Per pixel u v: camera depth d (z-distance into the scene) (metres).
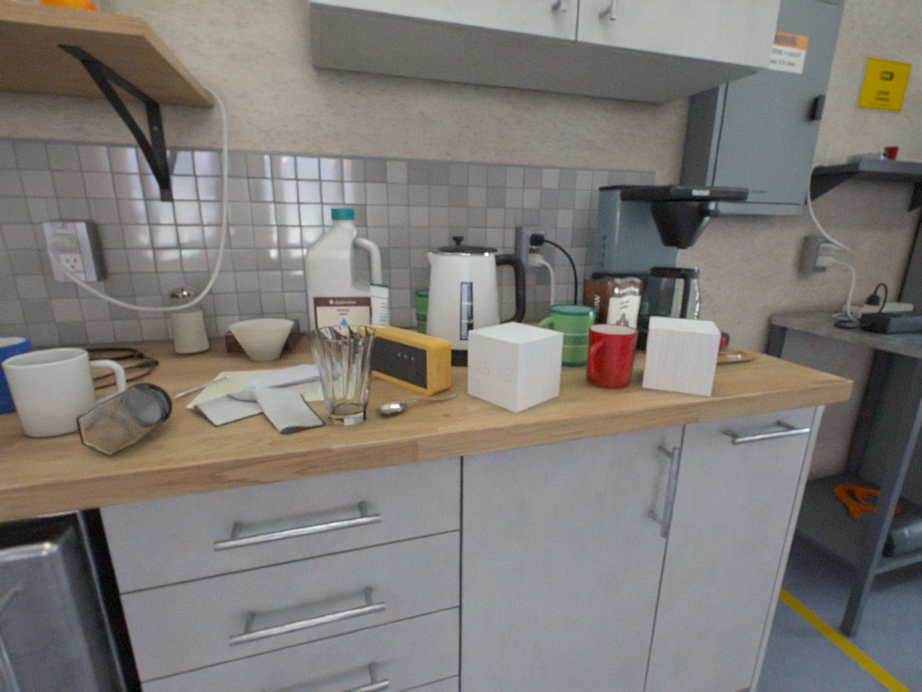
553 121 1.161
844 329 1.338
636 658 0.916
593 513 0.778
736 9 0.886
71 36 0.578
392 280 1.142
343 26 0.763
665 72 0.972
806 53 1.208
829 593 1.540
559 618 0.821
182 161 0.949
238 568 0.613
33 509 0.485
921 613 1.465
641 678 0.938
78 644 0.535
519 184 1.175
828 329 1.366
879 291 1.687
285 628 0.611
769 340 1.586
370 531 0.659
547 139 1.168
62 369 0.567
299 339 1.064
